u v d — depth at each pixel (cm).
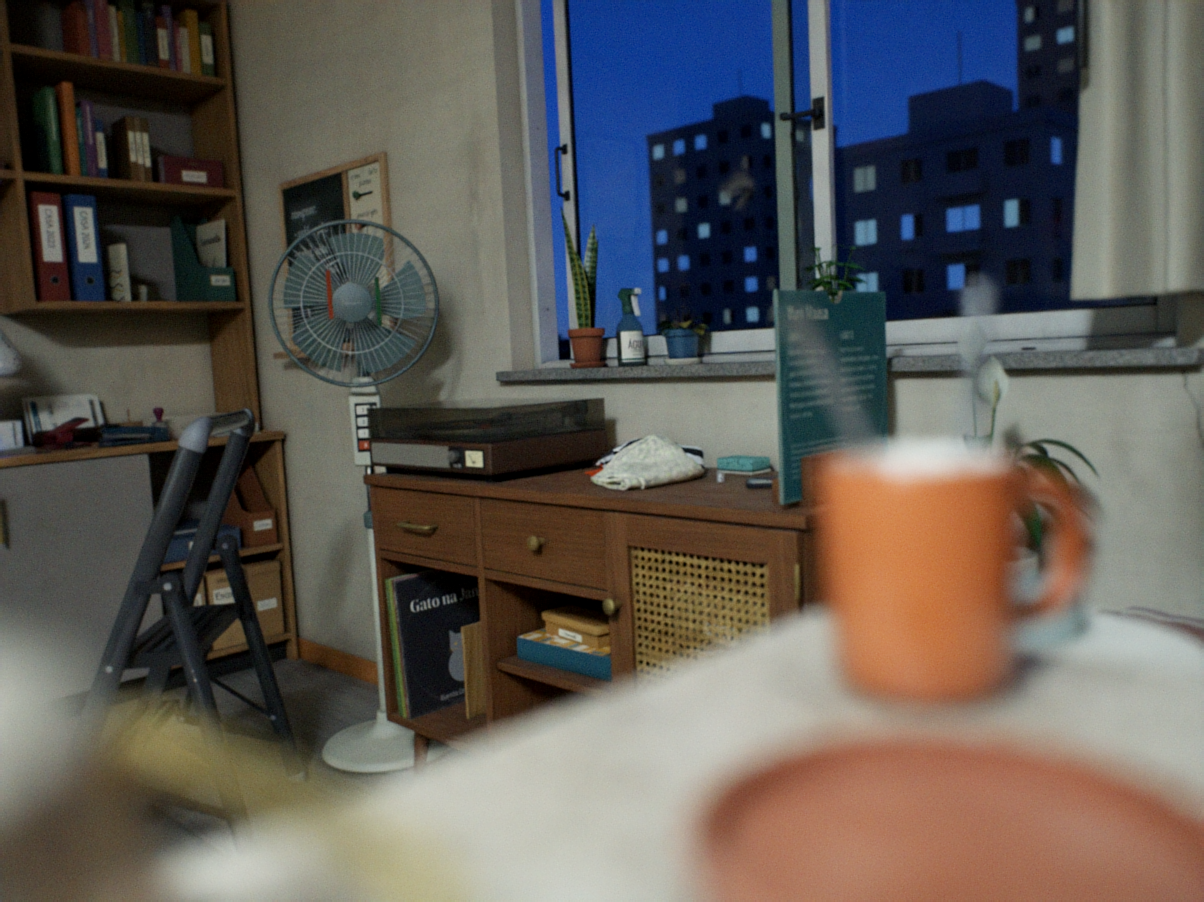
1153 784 20.1
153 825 220.8
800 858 19.6
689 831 19.1
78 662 289.0
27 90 314.9
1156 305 157.9
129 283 338.7
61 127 301.9
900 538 27.5
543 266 253.9
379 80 277.9
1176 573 149.6
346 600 318.9
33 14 315.4
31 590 279.6
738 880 18.9
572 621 196.2
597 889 19.8
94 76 313.4
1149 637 49.6
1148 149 140.6
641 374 216.7
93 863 8.9
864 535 28.1
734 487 175.8
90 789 9.5
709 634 171.2
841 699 29.6
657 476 179.8
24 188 302.9
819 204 194.7
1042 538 163.0
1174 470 148.4
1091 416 155.8
